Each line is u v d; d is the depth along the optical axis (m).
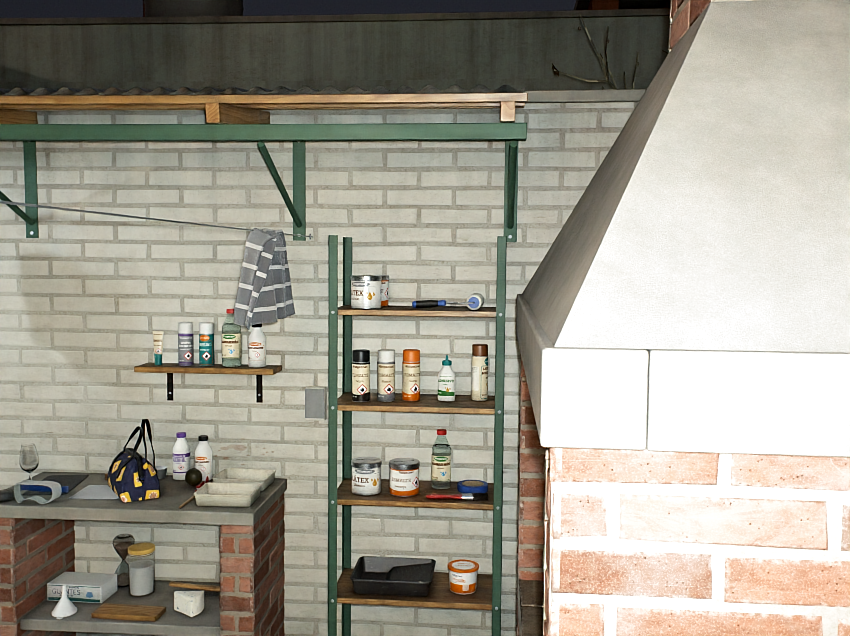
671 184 1.190
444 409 2.955
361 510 3.308
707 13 1.475
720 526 1.009
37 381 3.391
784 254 1.088
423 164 3.190
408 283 3.228
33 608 3.138
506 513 3.257
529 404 2.406
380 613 3.331
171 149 3.275
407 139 2.658
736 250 1.098
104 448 3.386
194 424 3.345
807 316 1.019
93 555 3.422
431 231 3.206
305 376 3.290
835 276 1.058
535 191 3.159
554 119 3.134
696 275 1.073
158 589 3.310
